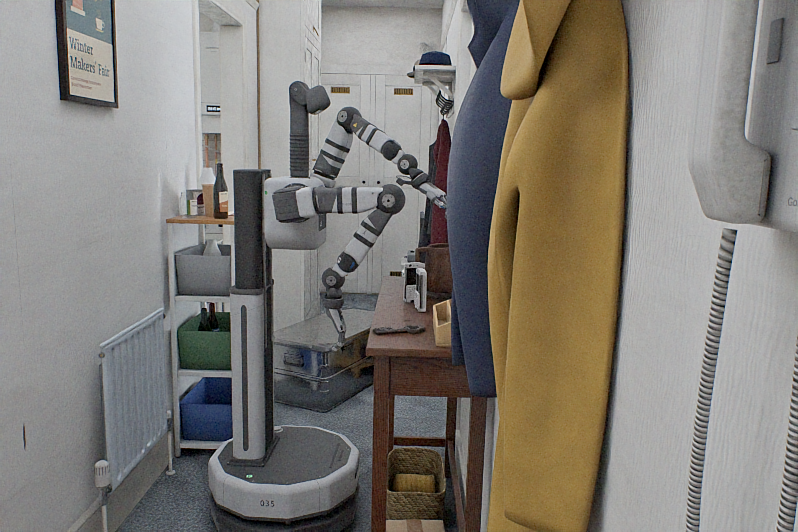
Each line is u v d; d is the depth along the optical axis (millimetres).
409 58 5830
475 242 1100
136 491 2424
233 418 2219
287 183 2033
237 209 2102
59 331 1887
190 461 2775
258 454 2234
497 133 1102
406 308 2062
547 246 767
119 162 2244
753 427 441
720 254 402
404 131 5935
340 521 2223
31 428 1760
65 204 1901
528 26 680
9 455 1665
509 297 795
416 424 3216
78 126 1962
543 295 772
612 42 722
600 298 732
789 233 406
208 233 4608
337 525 2211
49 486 1858
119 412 2159
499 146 1100
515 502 802
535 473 787
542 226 761
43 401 1814
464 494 2285
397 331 1768
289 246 2093
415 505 2235
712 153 376
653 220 632
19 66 1662
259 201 2111
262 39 4137
